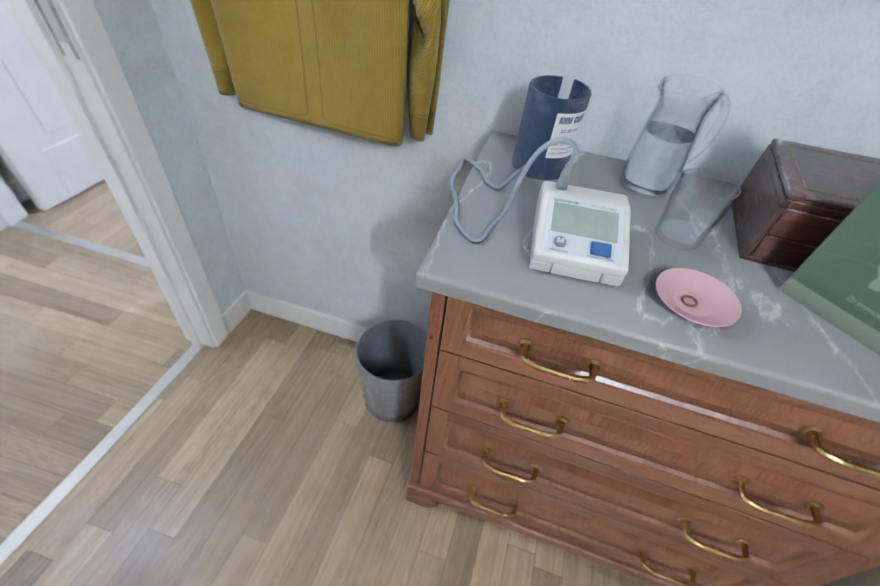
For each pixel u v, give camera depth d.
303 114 0.936
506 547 1.165
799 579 0.876
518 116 0.889
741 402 0.623
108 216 1.910
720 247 0.696
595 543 1.061
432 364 0.787
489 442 0.908
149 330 1.531
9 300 1.571
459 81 0.879
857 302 0.569
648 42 0.748
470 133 0.943
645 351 0.566
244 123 1.103
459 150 0.976
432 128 0.913
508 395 0.779
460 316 0.677
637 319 0.574
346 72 0.850
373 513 1.192
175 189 1.160
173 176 1.143
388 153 1.035
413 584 1.093
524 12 0.771
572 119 0.710
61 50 0.870
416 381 1.239
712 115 0.790
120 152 1.007
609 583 1.133
